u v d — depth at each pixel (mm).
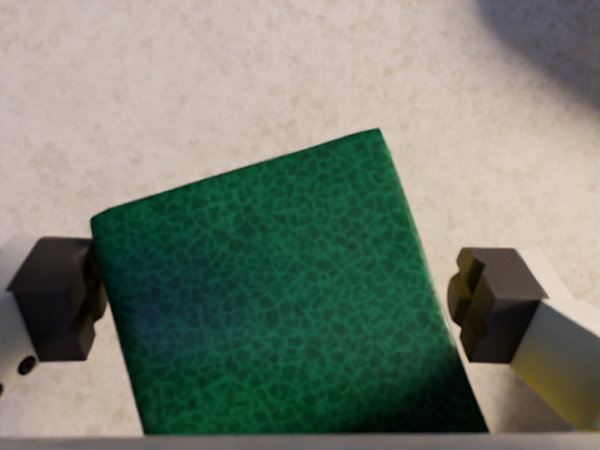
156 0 159
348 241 89
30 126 158
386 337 87
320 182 91
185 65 160
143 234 88
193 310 86
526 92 164
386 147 93
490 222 164
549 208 164
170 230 89
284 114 161
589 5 164
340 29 161
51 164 159
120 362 161
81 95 159
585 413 84
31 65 158
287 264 88
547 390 89
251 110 161
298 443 52
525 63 163
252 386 85
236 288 87
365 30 161
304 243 89
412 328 87
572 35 164
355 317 87
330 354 86
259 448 51
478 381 164
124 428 161
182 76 160
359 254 89
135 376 85
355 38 161
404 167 163
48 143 159
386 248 89
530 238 164
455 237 164
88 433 161
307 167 91
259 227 89
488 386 165
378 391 85
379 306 87
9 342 81
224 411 84
